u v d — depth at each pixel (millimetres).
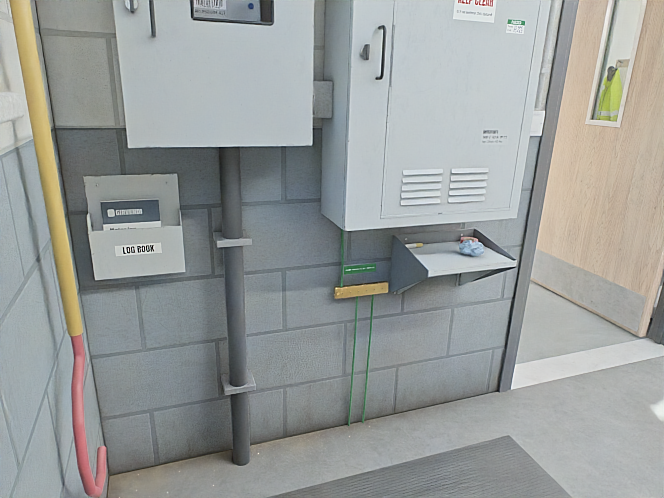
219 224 1455
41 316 944
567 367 2311
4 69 846
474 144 1417
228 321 1485
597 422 1936
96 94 1237
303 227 1552
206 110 1135
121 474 1606
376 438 1811
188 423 1638
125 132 1288
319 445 1766
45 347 952
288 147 1453
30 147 979
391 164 1345
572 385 2177
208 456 1697
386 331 1802
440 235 1740
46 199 906
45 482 867
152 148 1324
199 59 1095
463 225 1769
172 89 1096
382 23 1211
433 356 1923
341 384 1809
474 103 1374
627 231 2625
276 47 1143
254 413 1717
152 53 1059
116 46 1218
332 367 1770
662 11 2343
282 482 1596
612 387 2171
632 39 5631
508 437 1832
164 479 1592
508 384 2109
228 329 1495
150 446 1616
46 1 1140
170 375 1558
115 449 1575
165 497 1523
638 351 2476
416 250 1661
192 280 1484
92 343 1438
